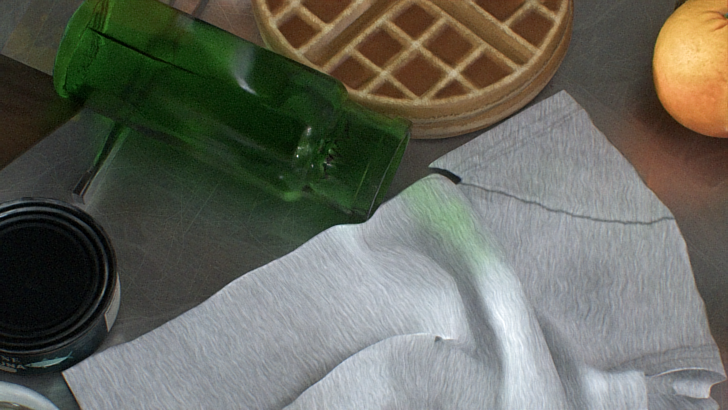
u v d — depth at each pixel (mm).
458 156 846
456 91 827
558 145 854
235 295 796
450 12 856
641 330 801
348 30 847
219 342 788
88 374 773
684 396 782
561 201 833
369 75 830
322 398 751
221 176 838
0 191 828
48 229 784
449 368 770
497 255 789
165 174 838
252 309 793
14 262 775
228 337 789
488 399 768
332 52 839
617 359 788
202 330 790
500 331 780
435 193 815
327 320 793
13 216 786
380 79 827
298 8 848
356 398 746
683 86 822
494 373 776
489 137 855
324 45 840
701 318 807
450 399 763
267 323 790
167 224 822
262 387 775
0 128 743
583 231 827
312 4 851
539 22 852
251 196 833
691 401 778
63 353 760
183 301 801
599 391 754
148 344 785
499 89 828
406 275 797
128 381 775
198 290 804
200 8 886
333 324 794
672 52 825
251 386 775
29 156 839
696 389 769
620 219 831
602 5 907
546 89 876
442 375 769
